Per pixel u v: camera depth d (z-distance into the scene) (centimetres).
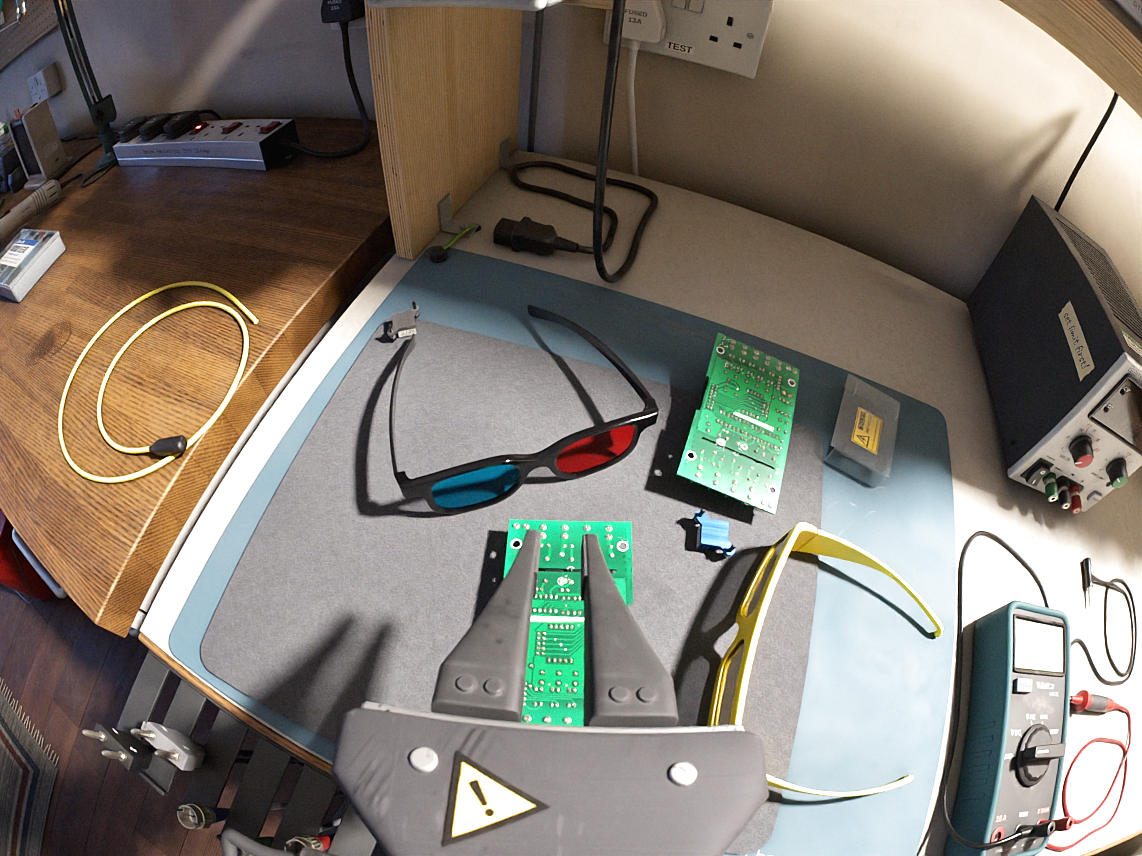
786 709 24.5
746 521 30.8
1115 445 25.1
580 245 43.0
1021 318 34.9
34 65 53.6
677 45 39.1
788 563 29.4
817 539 27.9
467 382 35.2
